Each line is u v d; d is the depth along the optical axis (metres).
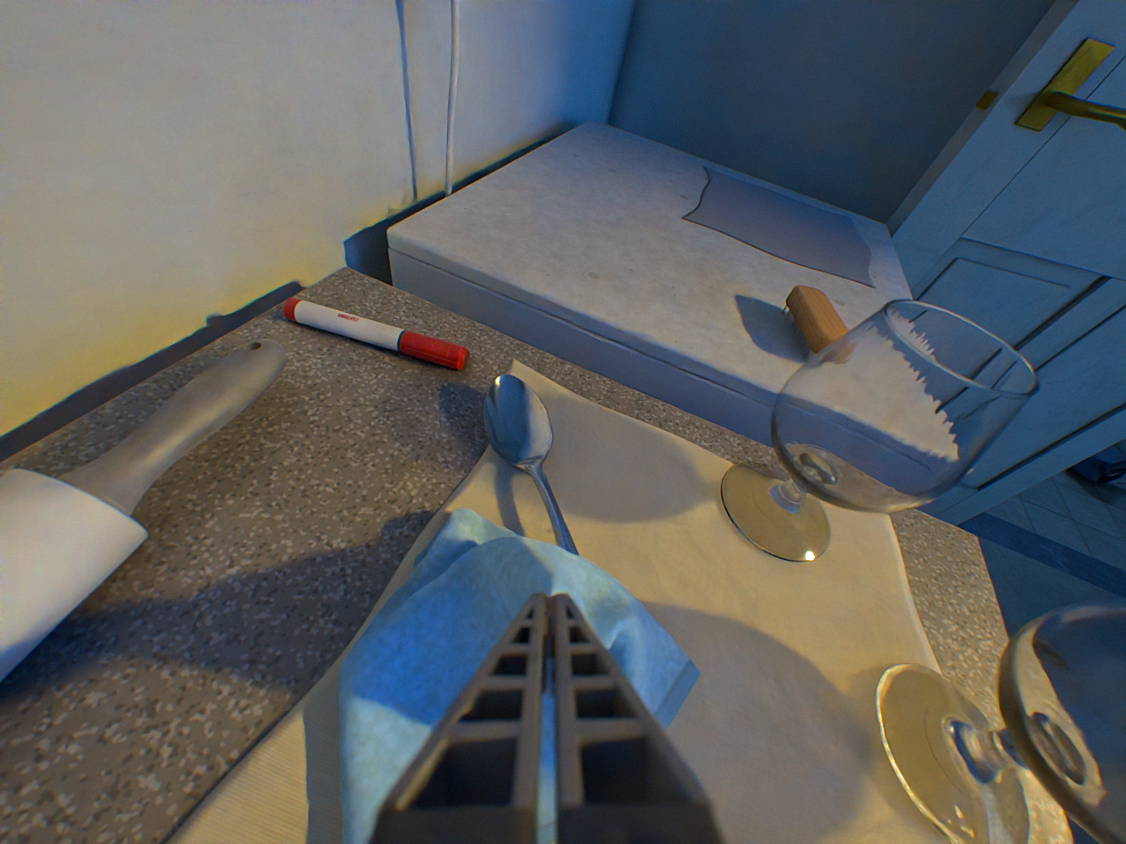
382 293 0.358
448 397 0.299
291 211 0.365
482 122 0.569
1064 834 0.201
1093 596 1.409
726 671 0.217
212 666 0.178
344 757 0.159
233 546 0.209
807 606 0.250
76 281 0.255
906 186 0.936
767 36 0.861
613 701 0.083
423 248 0.405
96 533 0.169
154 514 0.211
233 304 0.351
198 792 0.154
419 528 0.234
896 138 0.891
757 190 0.710
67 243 0.244
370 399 0.284
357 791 0.153
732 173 0.747
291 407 0.268
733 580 0.251
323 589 0.205
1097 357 0.900
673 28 0.905
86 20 0.217
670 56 0.937
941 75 0.810
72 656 0.171
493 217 0.463
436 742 0.067
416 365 0.312
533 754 0.065
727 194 0.666
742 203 0.654
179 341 0.324
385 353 0.314
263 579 0.203
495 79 0.556
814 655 0.232
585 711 0.083
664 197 0.606
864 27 0.806
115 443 0.230
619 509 0.267
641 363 0.400
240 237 0.334
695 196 0.634
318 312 0.304
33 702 0.161
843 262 0.580
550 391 0.321
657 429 0.318
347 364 0.300
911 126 0.871
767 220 0.627
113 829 0.145
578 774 0.061
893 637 0.248
